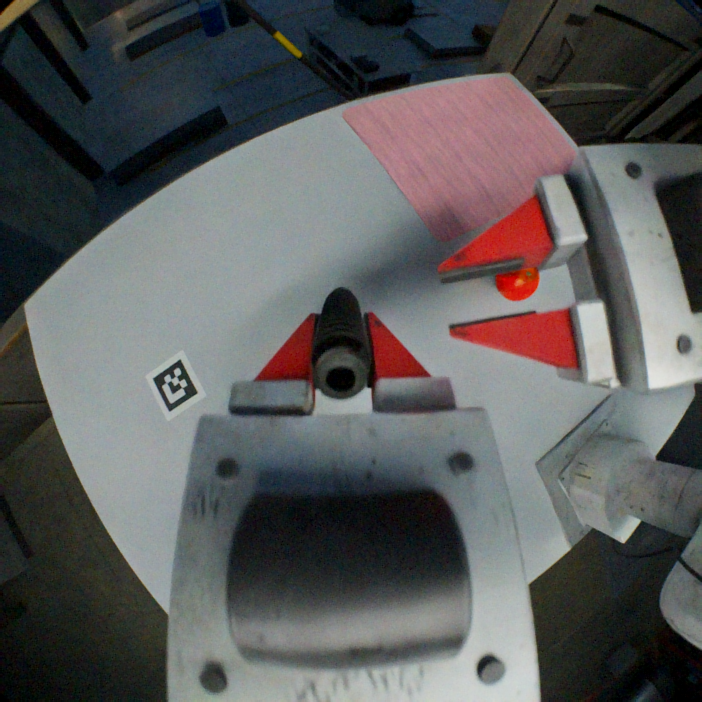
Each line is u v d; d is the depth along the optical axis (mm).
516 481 364
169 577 320
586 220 83
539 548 358
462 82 419
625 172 64
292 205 376
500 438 368
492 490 66
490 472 69
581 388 382
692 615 89
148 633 910
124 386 341
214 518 60
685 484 192
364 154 390
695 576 105
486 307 381
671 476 216
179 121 4000
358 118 393
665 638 1037
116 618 900
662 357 62
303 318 364
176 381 347
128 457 333
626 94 717
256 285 364
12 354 517
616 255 69
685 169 54
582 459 348
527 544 357
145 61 4609
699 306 53
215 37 4770
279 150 383
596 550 1087
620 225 66
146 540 323
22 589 832
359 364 79
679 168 55
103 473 327
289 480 67
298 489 66
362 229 379
